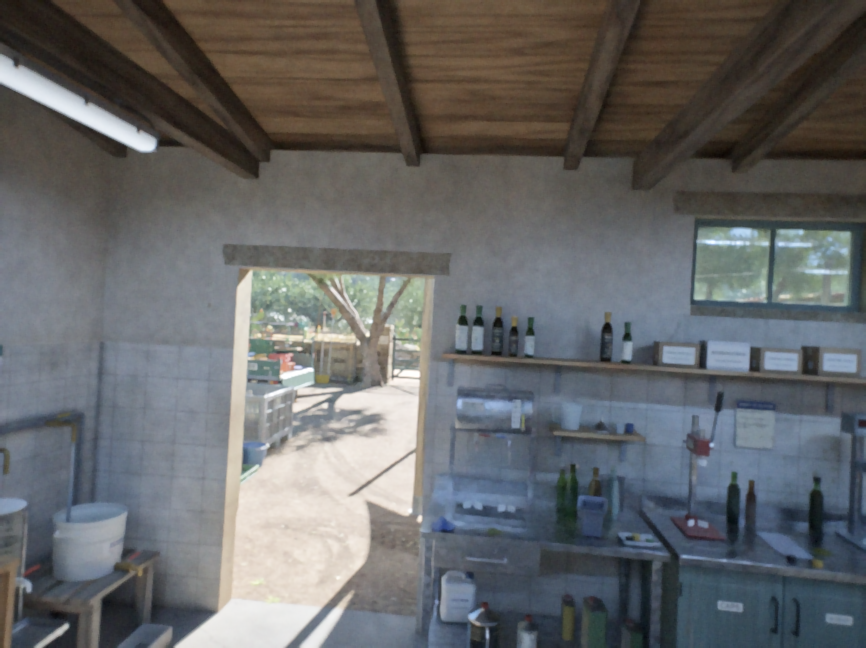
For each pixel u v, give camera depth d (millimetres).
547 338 3493
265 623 3601
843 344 3323
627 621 3012
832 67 2438
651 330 3431
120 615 3630
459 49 2647
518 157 3513
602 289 3462
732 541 2926
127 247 3772
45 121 3247
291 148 3790
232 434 3734
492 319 3528
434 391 3559
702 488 3395
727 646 2687
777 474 3354
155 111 2561
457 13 2412
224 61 2878
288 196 3663
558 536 2844
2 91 2972
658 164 2900
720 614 2690
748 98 2046
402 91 2832
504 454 3514
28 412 3228
